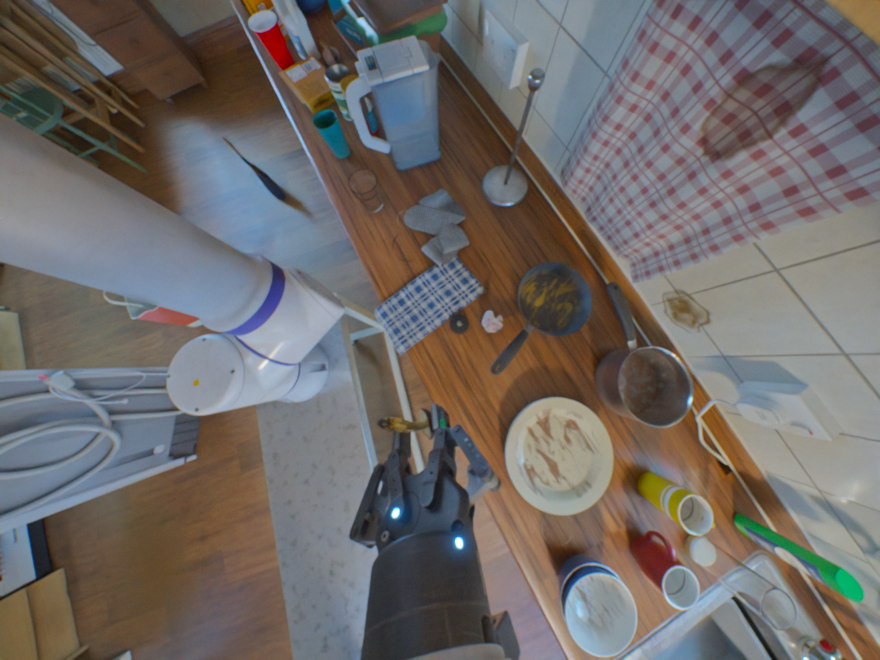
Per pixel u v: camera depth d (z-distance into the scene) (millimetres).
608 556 504
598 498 494
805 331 322
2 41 1427
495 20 498
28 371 825
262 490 1360
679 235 367
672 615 481
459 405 571
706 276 407
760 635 515
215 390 400
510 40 490
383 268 639
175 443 1295
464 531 143
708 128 269
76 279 232
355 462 637
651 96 306
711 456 538
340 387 674
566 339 596
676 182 328
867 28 74
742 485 525
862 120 185
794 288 313
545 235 650
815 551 447
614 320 603
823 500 398
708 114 262
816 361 326
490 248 644
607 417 559
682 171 316
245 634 1225
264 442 649
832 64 184
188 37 1859
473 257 640
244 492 1359
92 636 1229
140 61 1635
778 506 472
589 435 529
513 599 1240
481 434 557
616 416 559
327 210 1699
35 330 1567
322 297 468
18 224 183
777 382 382
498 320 544
